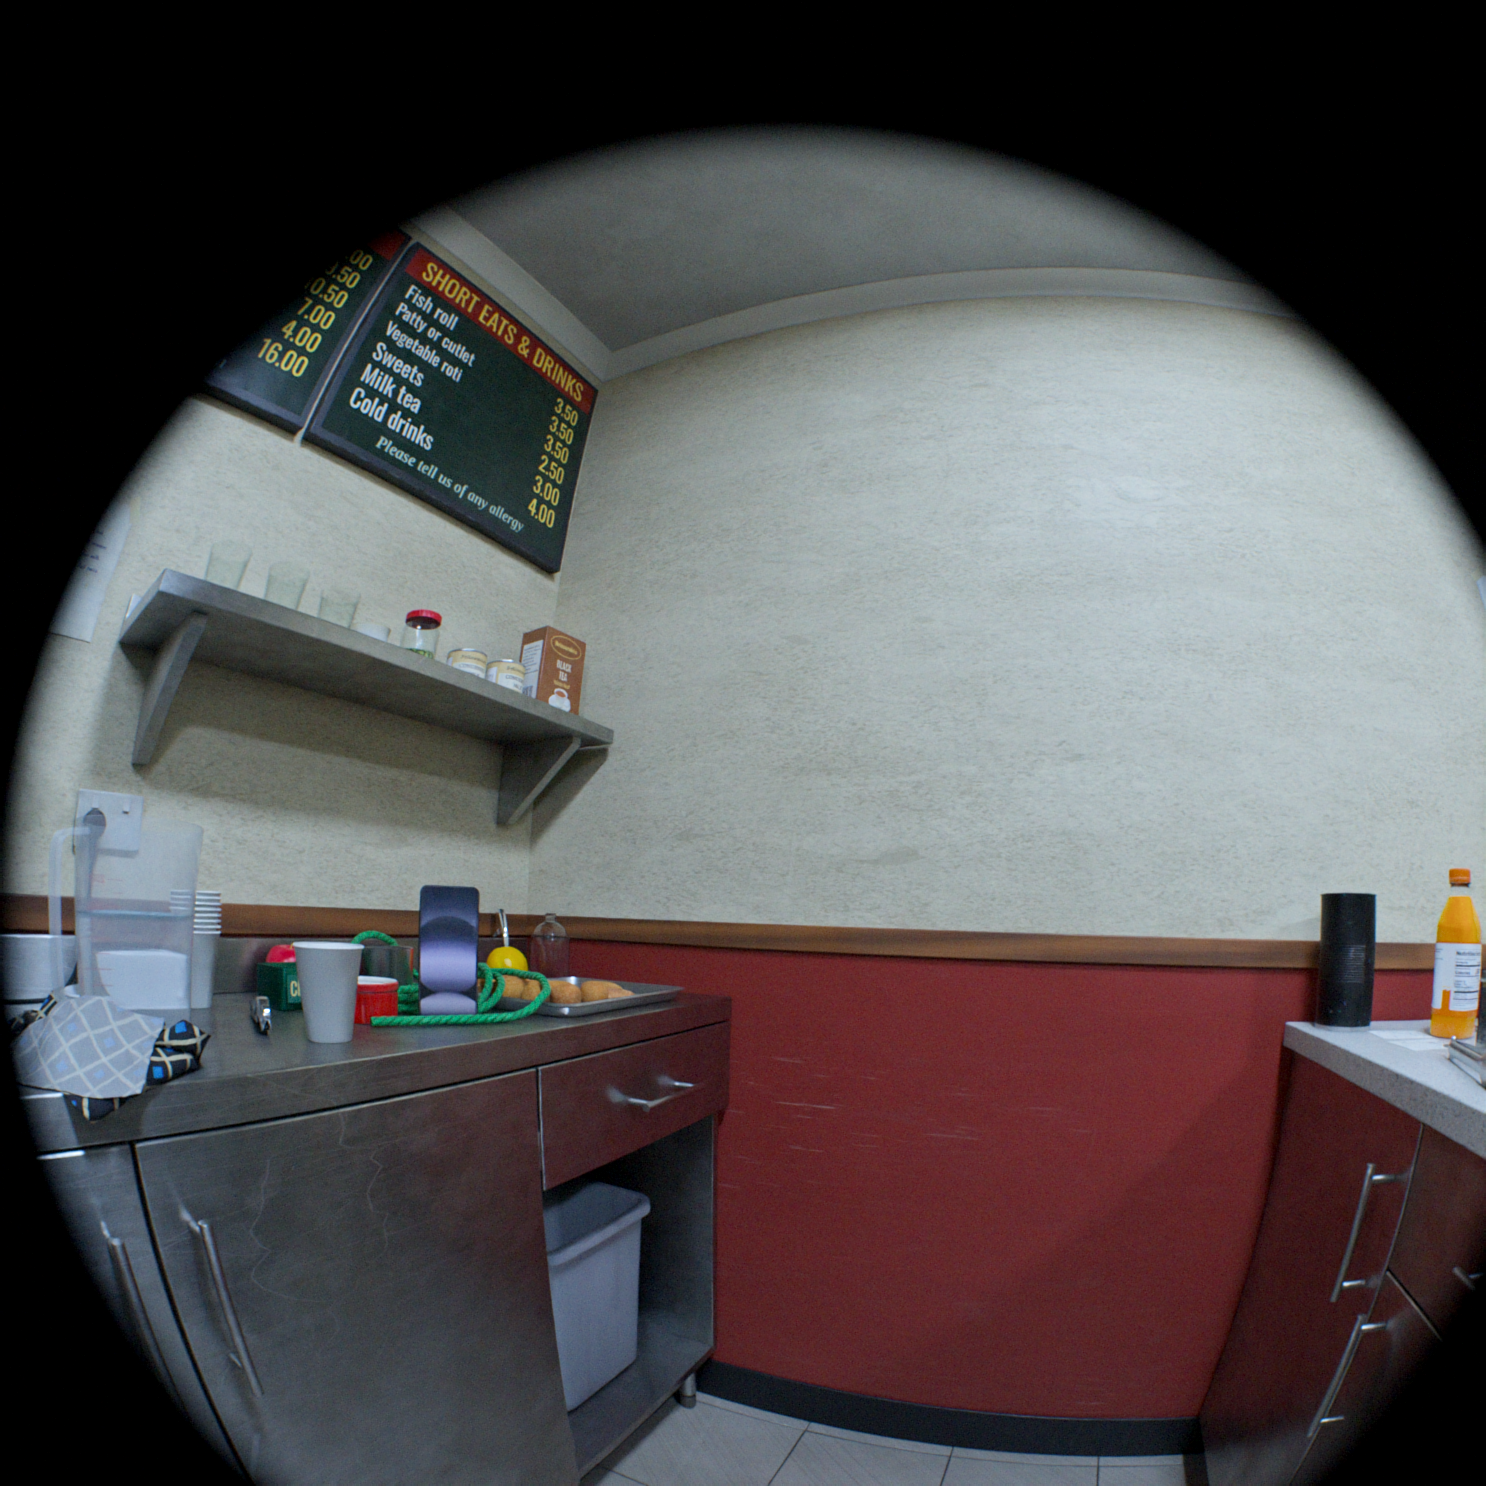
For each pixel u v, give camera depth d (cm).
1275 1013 92.2
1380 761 84.6
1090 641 104.7
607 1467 97.3
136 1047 33.8
